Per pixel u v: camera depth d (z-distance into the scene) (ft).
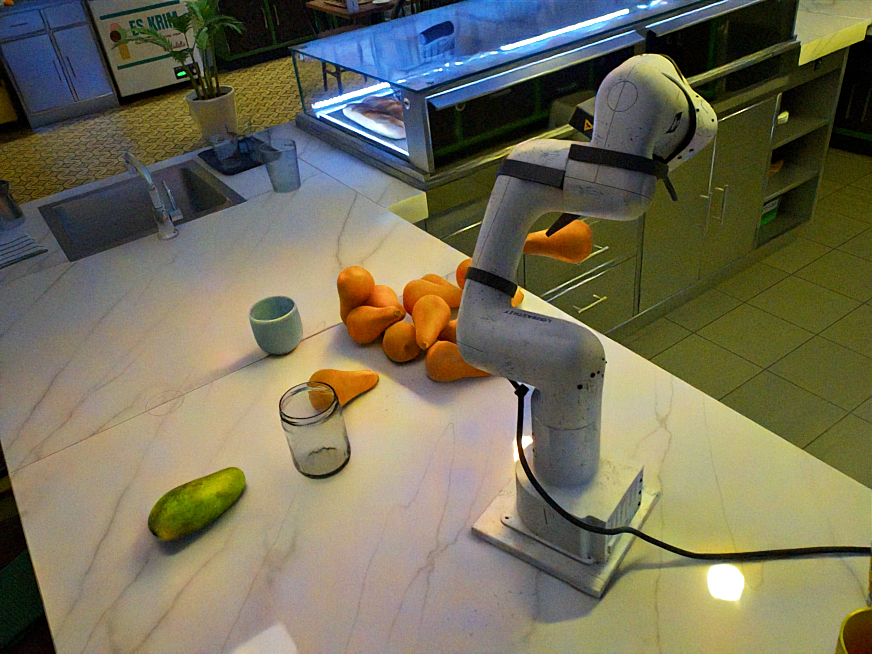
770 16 7.666
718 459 3.246
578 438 2.643
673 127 2.670
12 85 18.842
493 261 2.671
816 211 11.121
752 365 8.340
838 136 12.792
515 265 2.766
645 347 8.828
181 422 3.871
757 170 8.839
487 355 2.615
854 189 11.568
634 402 3.612
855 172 12.052
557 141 2.658
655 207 7.992
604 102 2.504
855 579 2.695
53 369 4.421
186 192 7.214
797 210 10.226
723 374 8.267
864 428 7.359
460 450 3.469
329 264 5.135
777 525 2.925
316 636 2.741
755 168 8.796
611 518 2.707
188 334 4.580
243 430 3.762
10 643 3.908
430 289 4.192
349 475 3.413
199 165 7.053
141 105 20.162
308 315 4.610
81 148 17.595
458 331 2.694
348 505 3.260
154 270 5.351
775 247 10.230
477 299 2.654
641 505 3.014
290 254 5.325
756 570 2.769
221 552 3.120
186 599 2.943
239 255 5.401
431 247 5.177
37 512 3.439
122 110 19.953
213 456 3.624
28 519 3.408
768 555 2.795
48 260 5.685
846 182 11.795
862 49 11.740
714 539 2.903
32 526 3.369
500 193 2.678
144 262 5.476
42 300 5.158
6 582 4.232
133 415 3.965
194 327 4.640
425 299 4.016
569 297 7.797
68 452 3.771
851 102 12.214
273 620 2.818
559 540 2.841
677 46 7.046
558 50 6.220
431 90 5.663
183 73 20.792
